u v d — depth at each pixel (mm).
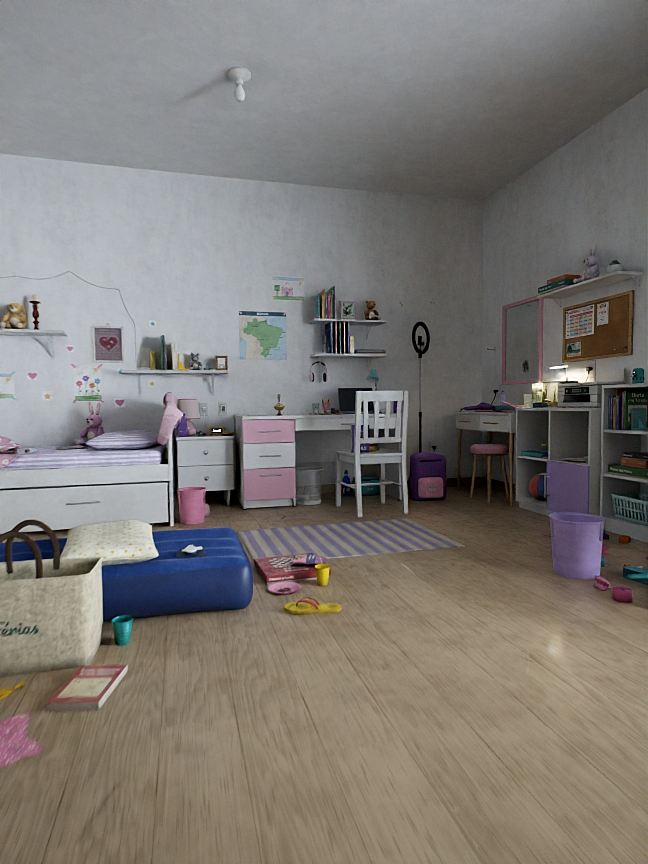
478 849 1037
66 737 1400
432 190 5097
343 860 1014
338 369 5087
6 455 3582
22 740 1391
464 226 5340
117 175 4535
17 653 1717
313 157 4389
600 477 3566
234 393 4855
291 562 2663
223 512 4266
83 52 3109
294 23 2881
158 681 1666
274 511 4277
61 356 4489
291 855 1027
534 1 2767
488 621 2084
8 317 4271
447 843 1050
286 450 4379
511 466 4355
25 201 4376
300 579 2583
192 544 2521
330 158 4410
